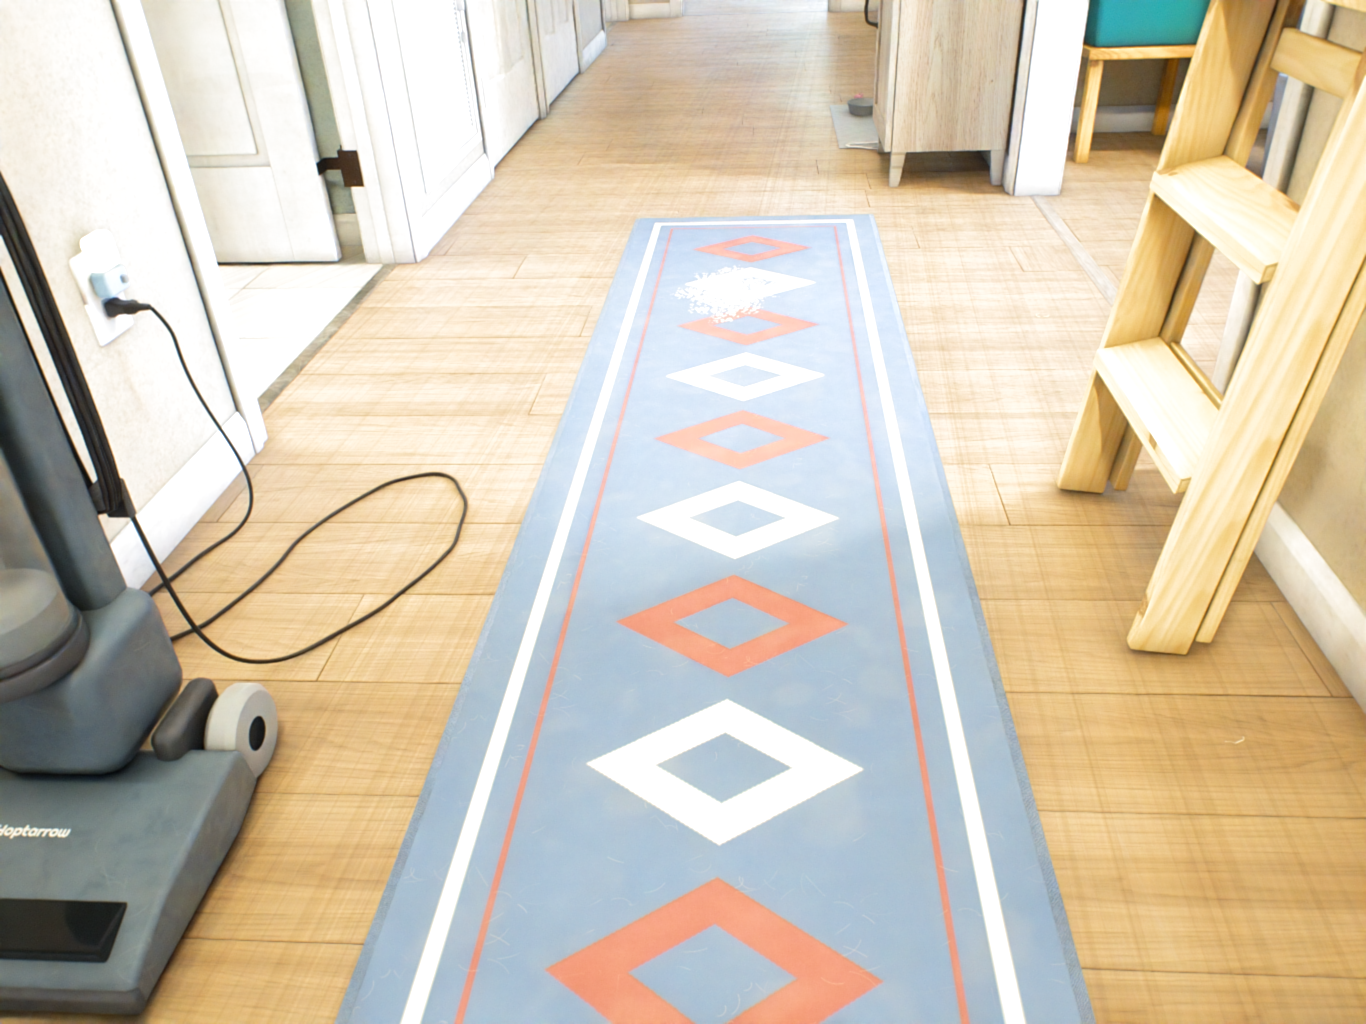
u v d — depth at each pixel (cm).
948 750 114.6
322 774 115.8
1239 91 127.4
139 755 107.1
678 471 168.8
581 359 209.4
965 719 118.6
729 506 159.1
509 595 141.9
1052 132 284.5
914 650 129.1
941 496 159.3
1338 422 125.6
